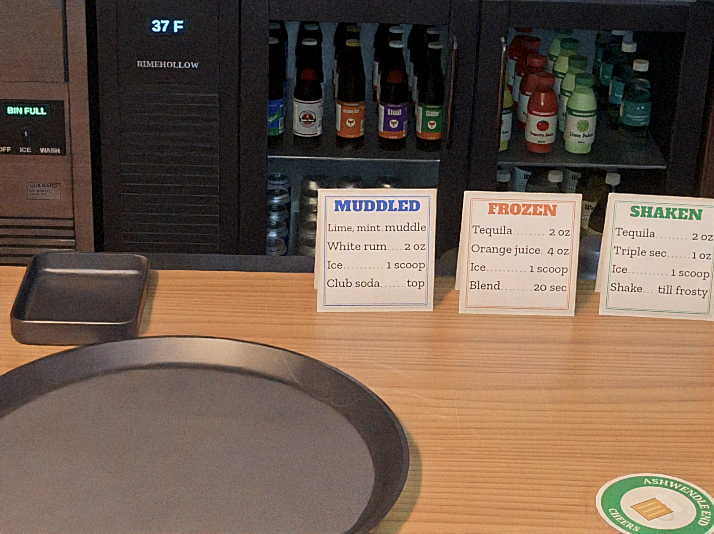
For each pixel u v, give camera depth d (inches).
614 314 57.66
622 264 57.21
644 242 56.99
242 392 51.48
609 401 52.13
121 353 52.71
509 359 54.44
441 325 56.49
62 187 130.14
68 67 125.72
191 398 51.03
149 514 45.19
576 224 56.71
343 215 56.33
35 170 129.44
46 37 123.79
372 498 46.34
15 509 45.16
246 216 130.11
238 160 129.98
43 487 46.20
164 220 131.61
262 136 127.12
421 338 55.57
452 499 46.72
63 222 131.24
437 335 55.81
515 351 54.97
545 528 45.56
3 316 55.92
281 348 52.76
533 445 49.54
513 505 46.55
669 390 52.91
